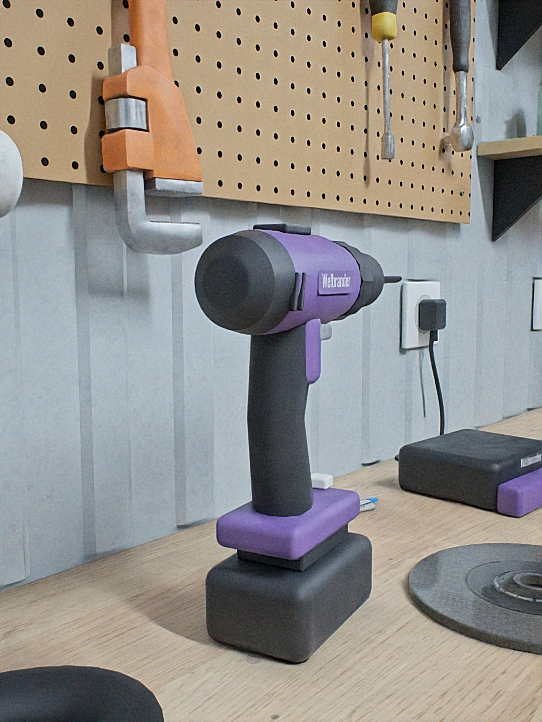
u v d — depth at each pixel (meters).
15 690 0.362
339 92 0.800
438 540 0.667
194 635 0.493
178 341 0.679
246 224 0.740
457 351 1.078
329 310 0.479
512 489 0.725
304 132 0.761
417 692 0.425
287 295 0.422
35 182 0.565
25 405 0.572
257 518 0.470
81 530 0.618
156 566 0.609
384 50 0.812
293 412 0.462
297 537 0.448
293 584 0.452
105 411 0.621
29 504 0.580
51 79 0.543
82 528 0.619
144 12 0.561
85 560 0.625
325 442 0.854
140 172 0.563
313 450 0.844
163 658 0.463
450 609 0.512
